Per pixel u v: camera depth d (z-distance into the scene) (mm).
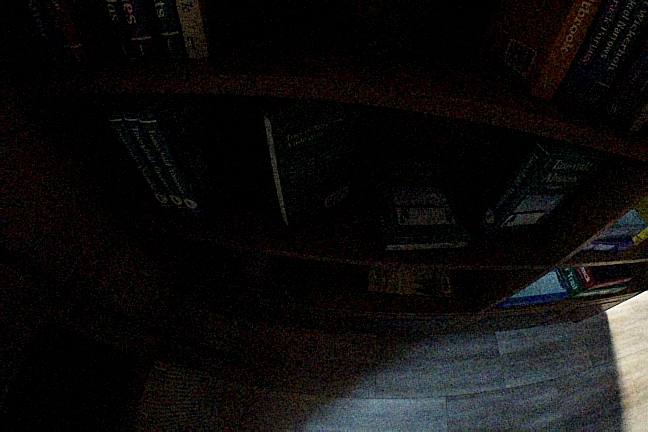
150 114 247
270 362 830
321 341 920
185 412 482
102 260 537
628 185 264
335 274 704
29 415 140
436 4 196
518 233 452
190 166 344
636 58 162
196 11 177
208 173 400
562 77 201
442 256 407
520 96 214
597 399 680
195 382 554
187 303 942
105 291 537
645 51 154
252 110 551
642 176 241
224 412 660
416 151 613
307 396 753
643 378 695
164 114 269
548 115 191
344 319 701
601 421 602
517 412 702
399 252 407
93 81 176
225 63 197
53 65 216
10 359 222
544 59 195
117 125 257
